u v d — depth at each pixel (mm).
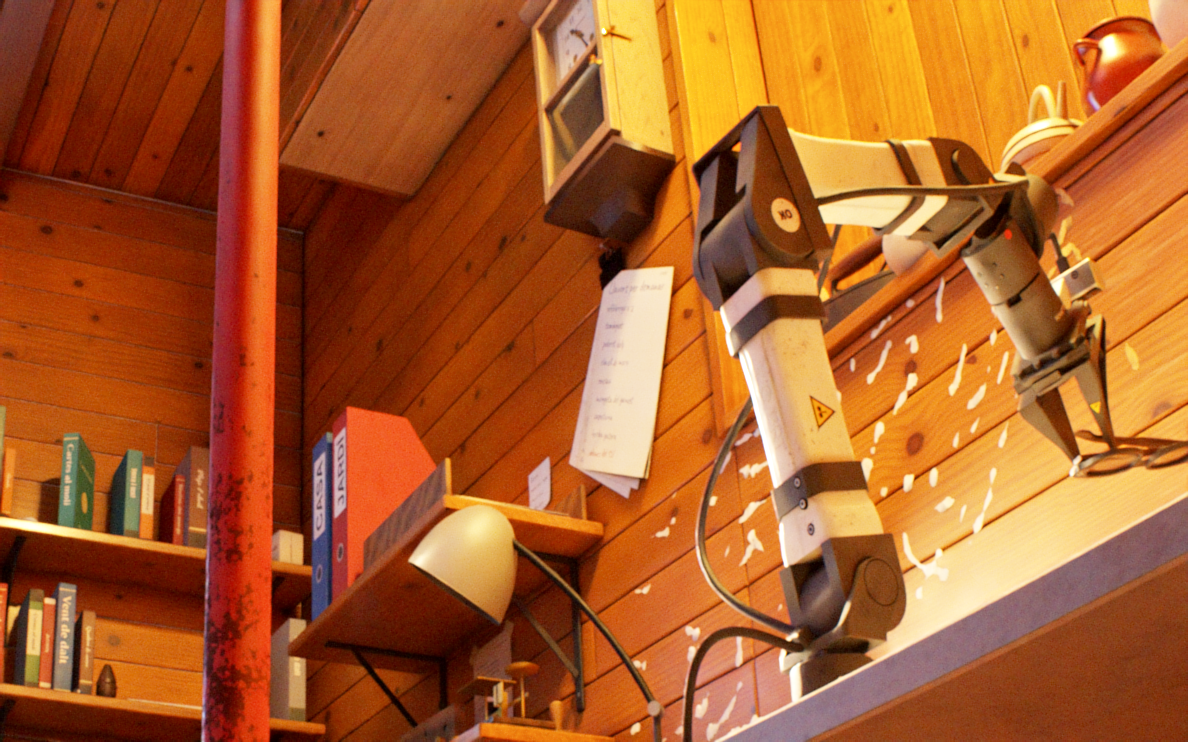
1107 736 801
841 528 1054
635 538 2354
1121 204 1458
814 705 796
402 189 3389
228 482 1142
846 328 1883
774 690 1968
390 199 3556
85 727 3442
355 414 2824
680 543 2231
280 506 3868
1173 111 1391
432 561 2128
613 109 2349
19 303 3777
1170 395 1375
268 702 1102
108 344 3833
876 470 1820
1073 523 1492
